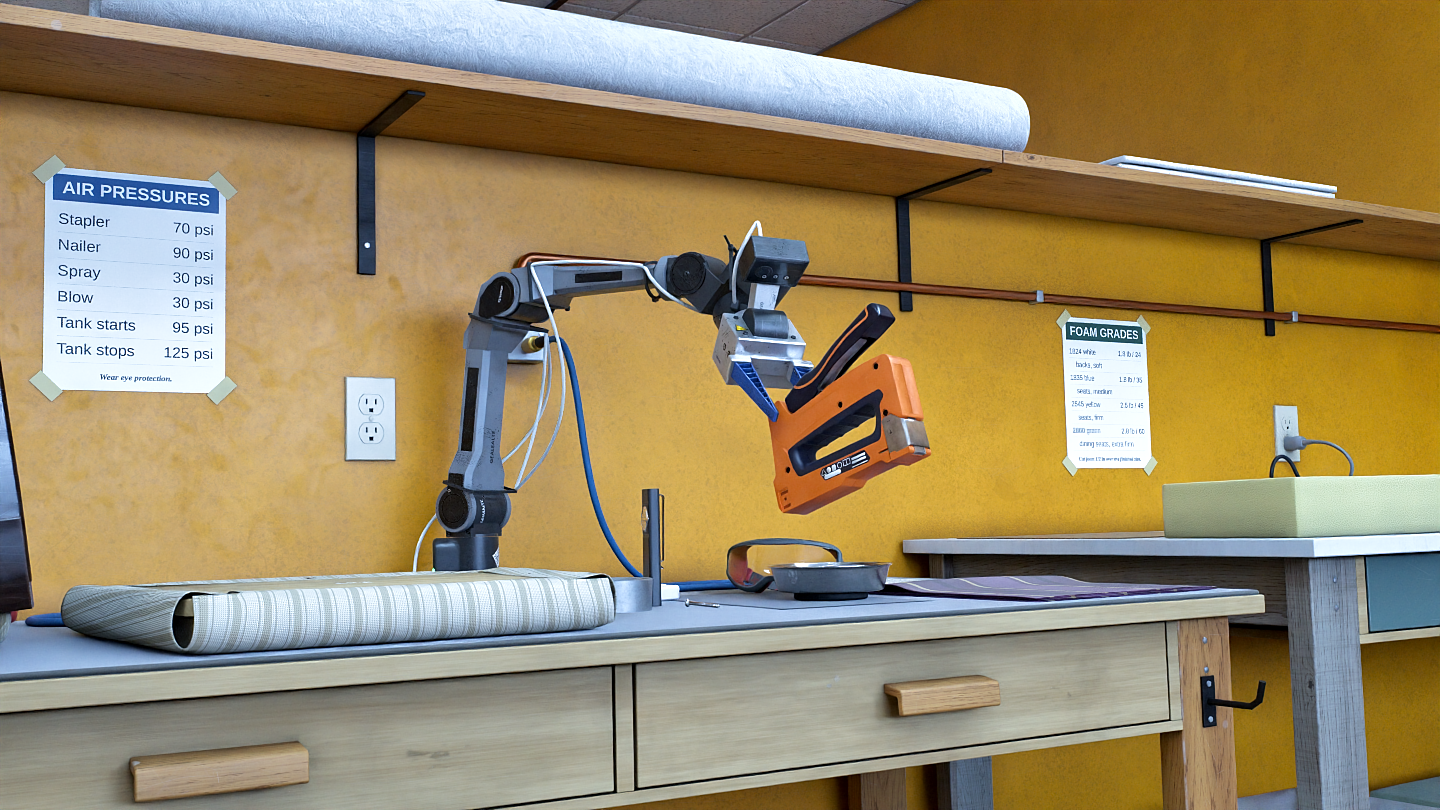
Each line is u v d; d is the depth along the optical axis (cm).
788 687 140.5
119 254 180.8
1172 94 468.0
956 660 151.4
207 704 113.0
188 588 135.1
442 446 200.5
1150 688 165.5
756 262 157.3
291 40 173.4
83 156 179.7
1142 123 479.0
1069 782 254.5
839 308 237.3
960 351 249.8
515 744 125.7
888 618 144.2
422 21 180.7
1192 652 169.5
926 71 579.9
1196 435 278.4
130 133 182.8
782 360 160.0
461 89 179.3
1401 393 312.4
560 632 130.5
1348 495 181.7
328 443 192.4
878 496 238.3
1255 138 439.2
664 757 133.0
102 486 177.7
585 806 128.7
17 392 173.7
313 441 191.4
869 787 223.2
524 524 205.8
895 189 239.6
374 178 197.9
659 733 132.9
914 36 587.2
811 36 624.7
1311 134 421.9
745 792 220.7
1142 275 274.4
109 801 108.8
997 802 245.8
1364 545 174.9
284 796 115.4
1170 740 169.3
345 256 195.7
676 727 133.9
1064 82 511.4
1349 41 411.5
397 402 197.7
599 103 188.0
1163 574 196.4
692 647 132.0
